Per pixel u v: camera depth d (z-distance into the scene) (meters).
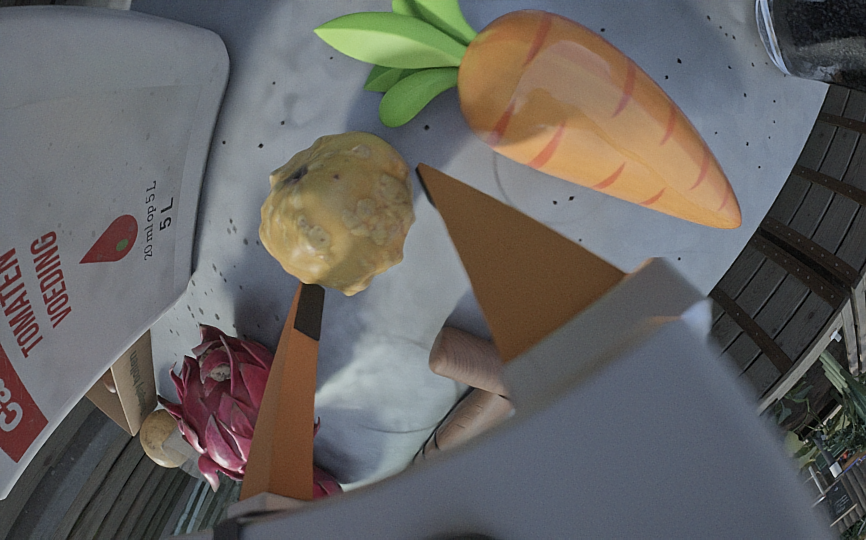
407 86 0.116
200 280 0.200
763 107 0.110
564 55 0.076
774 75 0.098
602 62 0.076
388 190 0.101
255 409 0.164
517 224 0.061
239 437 0.142
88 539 0.367
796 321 0.671
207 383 0.162
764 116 0.112
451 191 0.088
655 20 0.104
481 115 0.098
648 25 0.106
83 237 0.081
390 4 0.117
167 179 0.124
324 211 0.092
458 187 0.087
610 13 0.107
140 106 0.083
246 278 0.195
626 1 0.102
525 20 0.078
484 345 0.183
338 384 0.234
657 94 0.079
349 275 0.113
